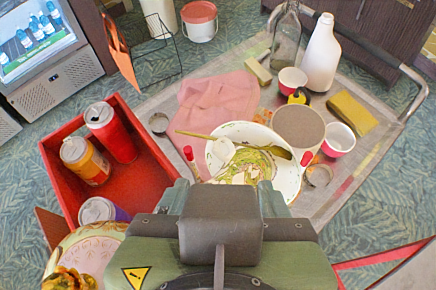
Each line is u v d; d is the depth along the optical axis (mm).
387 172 1464
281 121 463
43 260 1307
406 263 410
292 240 111
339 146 536
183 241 88
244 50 723
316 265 91
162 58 2108
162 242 105
